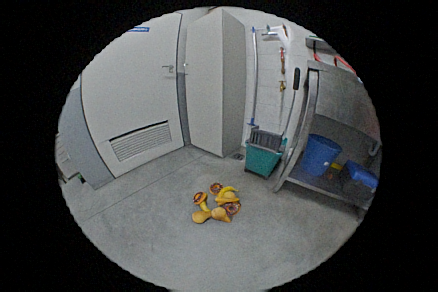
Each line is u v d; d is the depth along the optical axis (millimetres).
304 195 557
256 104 918
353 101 127
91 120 367
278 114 828
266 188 672
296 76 266
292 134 823
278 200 564
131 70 438
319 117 578
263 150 610
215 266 221
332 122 505
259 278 128
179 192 647
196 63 641
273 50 481
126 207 452
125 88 495
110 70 293
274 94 753
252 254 271
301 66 440
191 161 990
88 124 354
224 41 413
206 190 676
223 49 459
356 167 253
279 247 275
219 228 426
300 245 242
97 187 498
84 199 325
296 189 623
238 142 1185
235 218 481
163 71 661
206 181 755
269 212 493
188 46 558
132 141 761
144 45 342
